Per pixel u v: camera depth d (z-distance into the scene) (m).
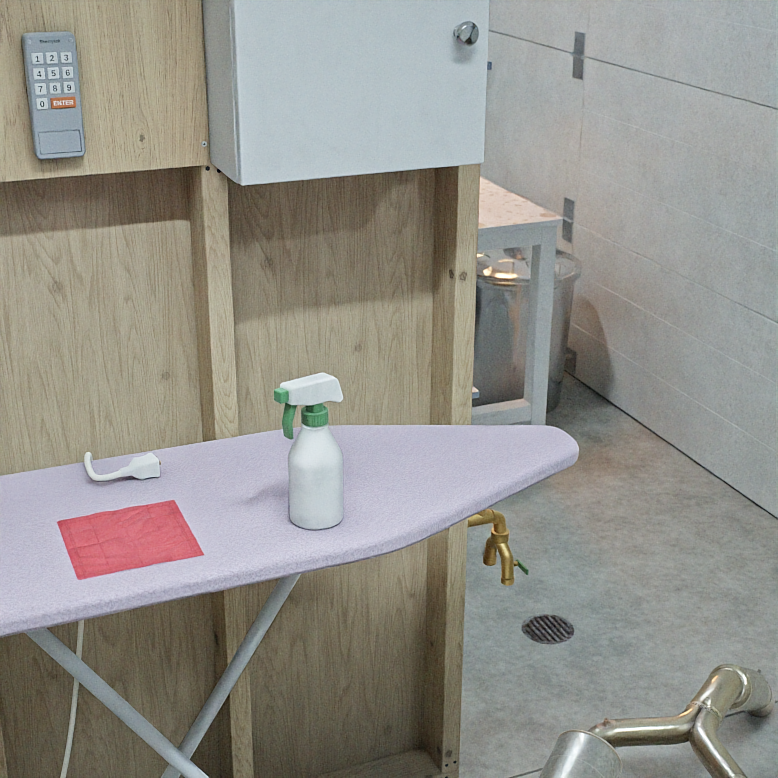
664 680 2.747
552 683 2.734
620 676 2.759
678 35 3.492
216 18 1.651
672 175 3.612
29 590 1.442
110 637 2.115
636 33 3.675
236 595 2.077
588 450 3.795
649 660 2.814
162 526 1.577
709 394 3.602
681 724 2.324
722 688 2.376
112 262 1.879
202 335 1.934
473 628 2.924
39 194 1.801
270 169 1.670
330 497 1.558
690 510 3.454
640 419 3.958
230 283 1.869
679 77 3.515
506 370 3.922
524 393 3.583
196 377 2.001
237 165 1.671
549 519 3.402
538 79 4.235
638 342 3.904
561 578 3.127
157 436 2.012
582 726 2.601
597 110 3.927
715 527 3.369
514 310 3.830
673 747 2.543
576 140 4.064
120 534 1.557
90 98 1.682
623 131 3.810
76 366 1.917
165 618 2.143
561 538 3.309
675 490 3.562
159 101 1.719
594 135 3.964
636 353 3.924
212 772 2.303
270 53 1.613
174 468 1.727
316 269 2.013
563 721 2.616
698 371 3.635
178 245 1.909
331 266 2.021
